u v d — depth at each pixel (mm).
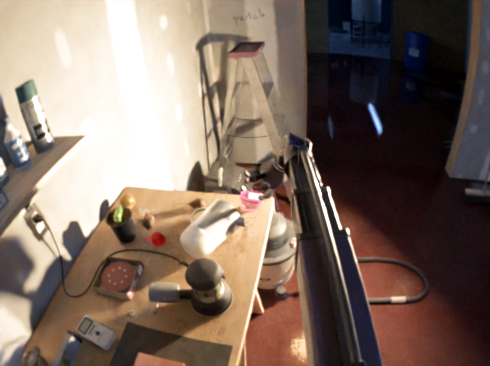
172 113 1730
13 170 617
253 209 1113
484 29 1529
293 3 1920
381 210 2243
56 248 867
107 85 1092
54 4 685
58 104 834
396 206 2258
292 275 1857
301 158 685
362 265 1848
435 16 5113
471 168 2356
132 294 831
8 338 577
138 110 1359
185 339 712
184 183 1995
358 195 2415
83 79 940
